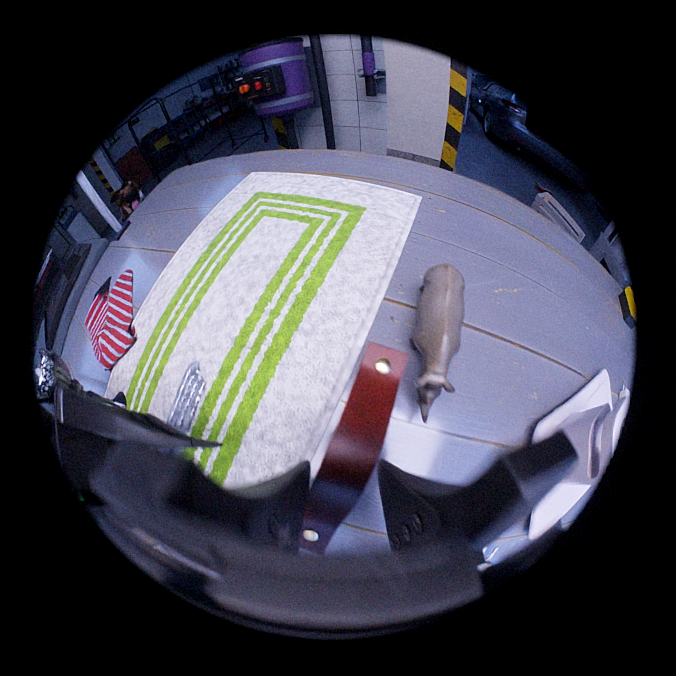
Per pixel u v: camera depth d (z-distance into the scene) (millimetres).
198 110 2137
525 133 1101
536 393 176
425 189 292
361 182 299
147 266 298
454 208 273
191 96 1856
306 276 243
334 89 537
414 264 242
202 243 286
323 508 117
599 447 70
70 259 479
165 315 248
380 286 230
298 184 311
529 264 231
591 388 140
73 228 1191
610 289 198
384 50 268
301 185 309
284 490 74
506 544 114
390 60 317
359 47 276
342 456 117
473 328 210
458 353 203
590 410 104
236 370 213
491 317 212
